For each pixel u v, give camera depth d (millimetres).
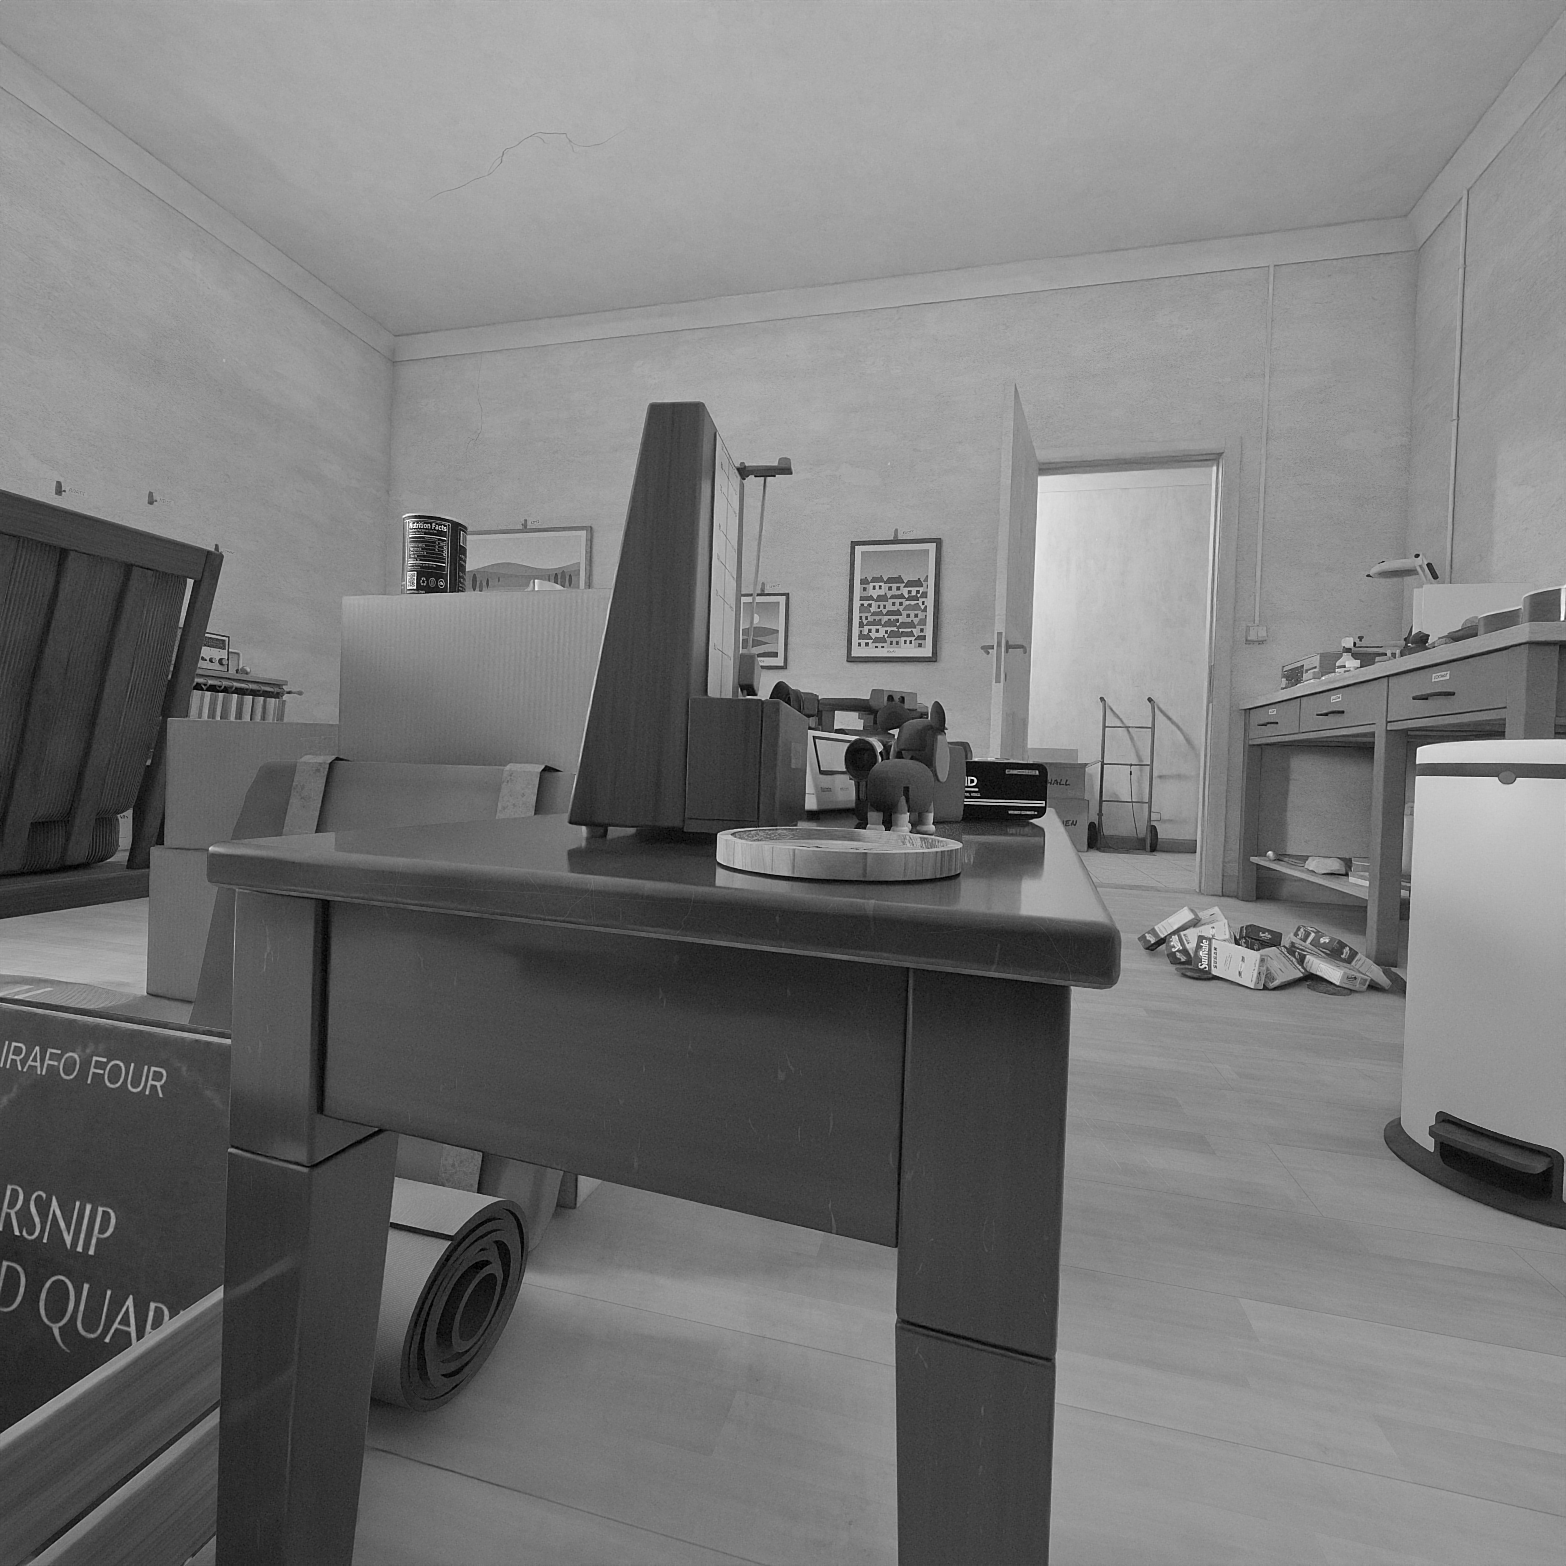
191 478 3490
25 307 2871
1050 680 5807
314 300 4064
